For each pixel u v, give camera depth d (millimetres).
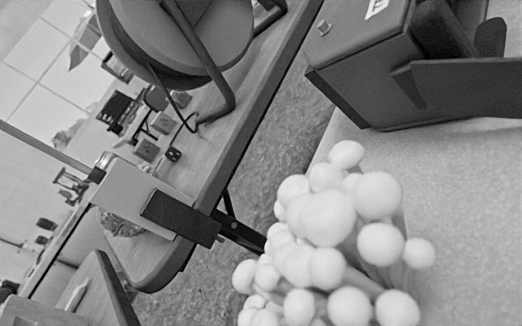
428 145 191
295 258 115
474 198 154
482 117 174
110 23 542
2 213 2583
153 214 409
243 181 2134
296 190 143
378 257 101
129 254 564
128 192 402
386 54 162
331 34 195
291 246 131
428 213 168
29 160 2683
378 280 157
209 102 718
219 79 505
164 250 440
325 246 109
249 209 1870
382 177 102
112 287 554
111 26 543
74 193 2851
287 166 1792
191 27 482
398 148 208
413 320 102
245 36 574
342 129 268
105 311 498
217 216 608
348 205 107
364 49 167
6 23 2610
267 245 174
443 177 172
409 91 170
